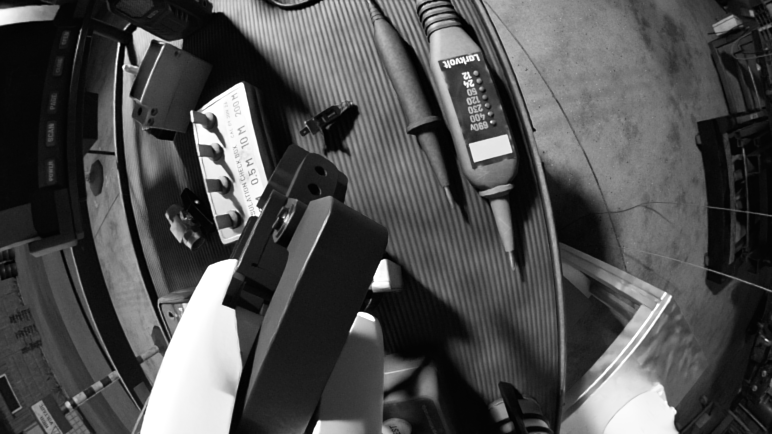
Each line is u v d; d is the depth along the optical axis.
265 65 0.229
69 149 0.119
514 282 0.223
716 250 0.726
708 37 0.649
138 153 0.265
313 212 0.051
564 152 0.966
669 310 0.275
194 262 0.266
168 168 0.258
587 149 0.948
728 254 0.658
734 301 0.813
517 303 0.225
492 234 0.221
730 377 0.813
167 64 0.178
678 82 0.795
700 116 0.786
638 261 0.957
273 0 0.215
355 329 0.058
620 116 0.900
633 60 0.842
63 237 0.110
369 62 0.217
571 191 0.980
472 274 0.227
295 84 0.228
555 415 0.233
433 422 0.178
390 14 0.209
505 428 0.196
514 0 0.904
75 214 0.123
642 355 0.289
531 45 0.926
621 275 0.420
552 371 0.227
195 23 0.212
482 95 0.183
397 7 0.207
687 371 0.272
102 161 1.330
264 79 0.231
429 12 0.182
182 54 0.188
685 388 0.275
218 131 0.208
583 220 0.985
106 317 0.189
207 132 0.210
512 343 0.230
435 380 0.191
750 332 0.709
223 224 0.198
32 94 0.076
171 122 0.221
